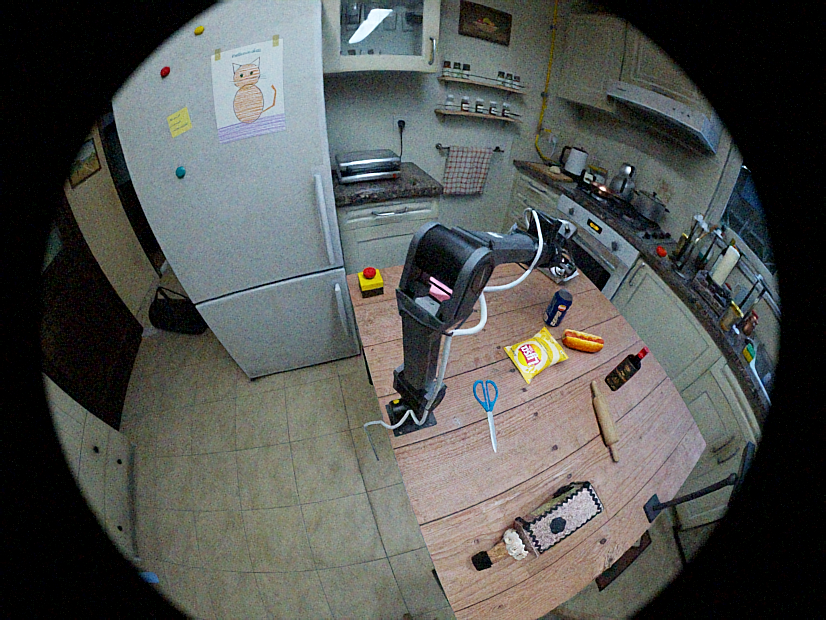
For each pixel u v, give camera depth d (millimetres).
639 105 675
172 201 572
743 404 413
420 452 523
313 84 510
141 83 240
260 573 692
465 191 1573
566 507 344
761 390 331
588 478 456
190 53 269
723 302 565
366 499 1015
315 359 1408
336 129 1139
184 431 1104
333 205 830
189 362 1422
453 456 517
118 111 249
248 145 573
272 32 339
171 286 1957
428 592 718
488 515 427
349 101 1041
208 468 998
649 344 962
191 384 1316
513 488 463
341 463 1124
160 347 1477
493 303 830
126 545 429
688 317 722
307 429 1226
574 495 352
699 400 667
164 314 1422
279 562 753
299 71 465
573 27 712
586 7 574
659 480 407
